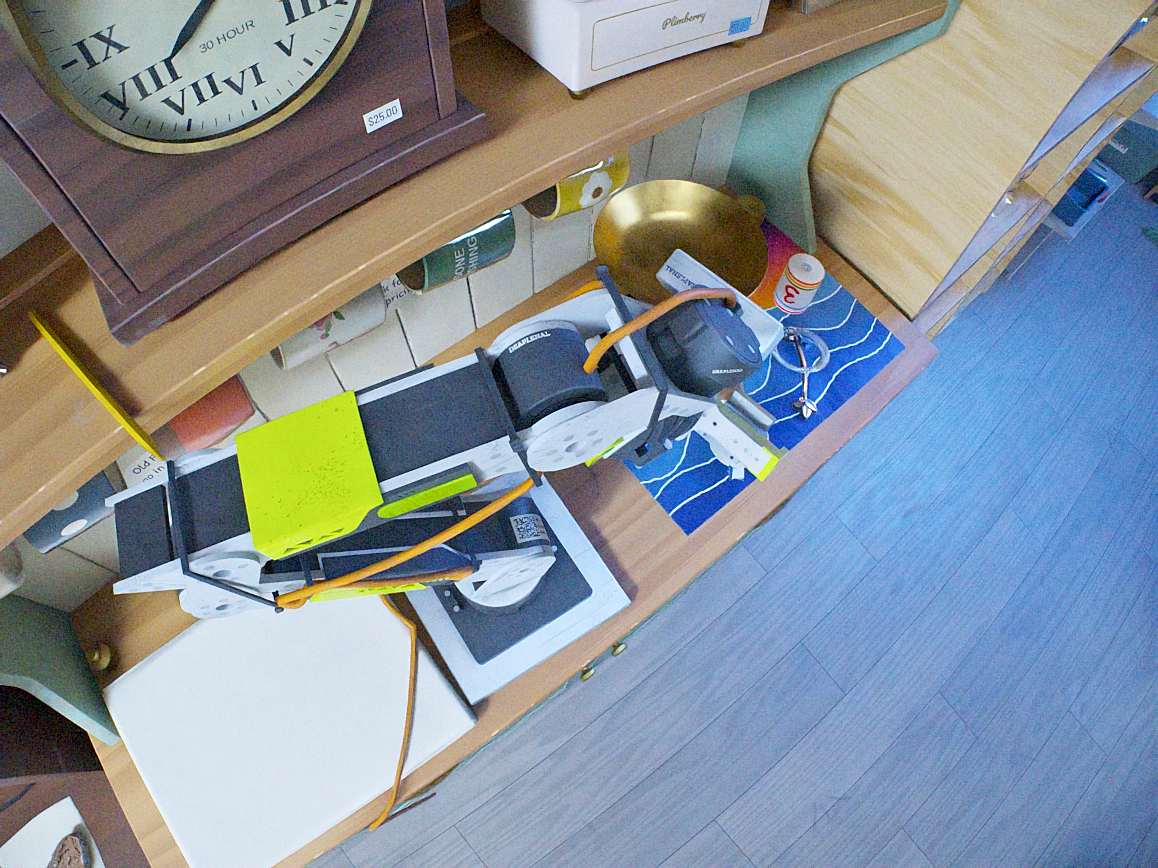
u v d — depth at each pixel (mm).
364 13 243
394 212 347
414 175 359
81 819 640
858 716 1428
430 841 1310
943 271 794
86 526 457
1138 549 1590
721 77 406
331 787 595
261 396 659
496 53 414
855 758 1385
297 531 321
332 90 277
